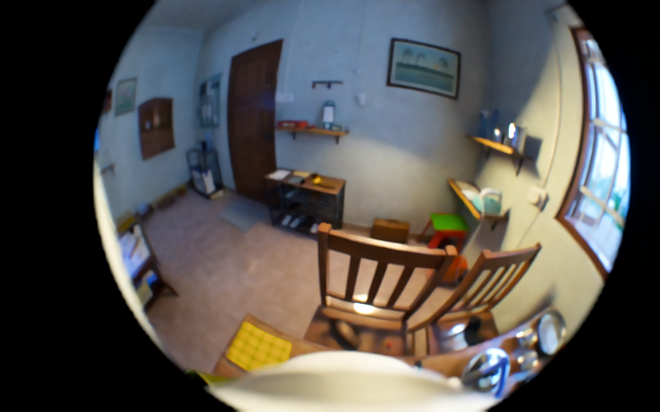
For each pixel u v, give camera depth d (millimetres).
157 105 675
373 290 452
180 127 1386
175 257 594
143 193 658
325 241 419
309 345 203
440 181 1345
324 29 1012
